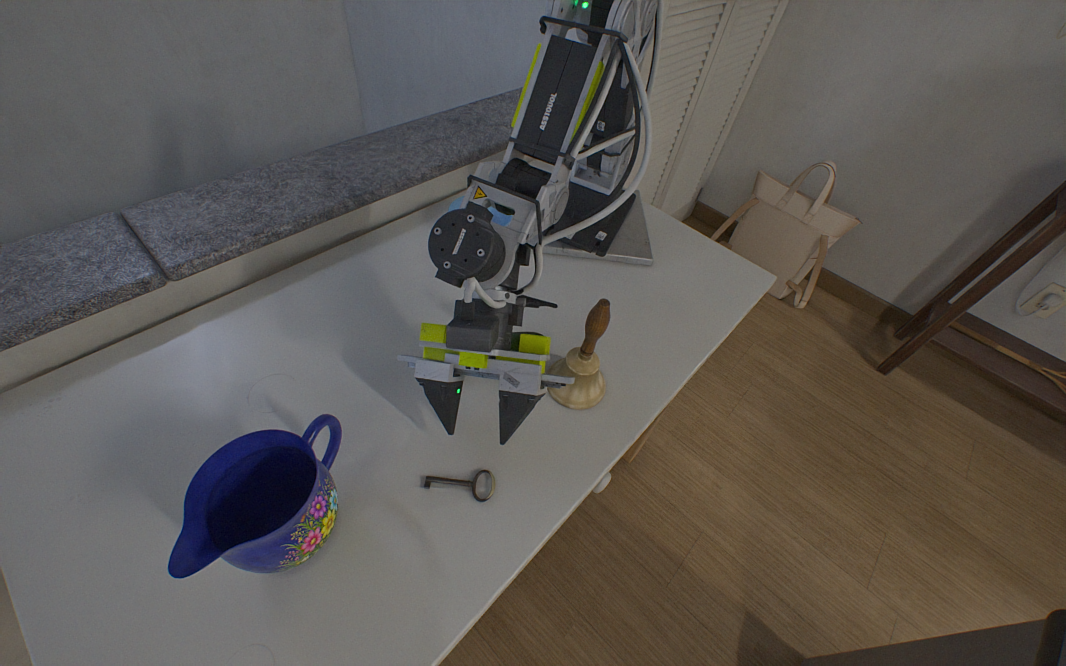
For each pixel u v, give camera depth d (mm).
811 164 1783
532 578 1102
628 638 1042
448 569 441
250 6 1374
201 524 347
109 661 369
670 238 847
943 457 1469
